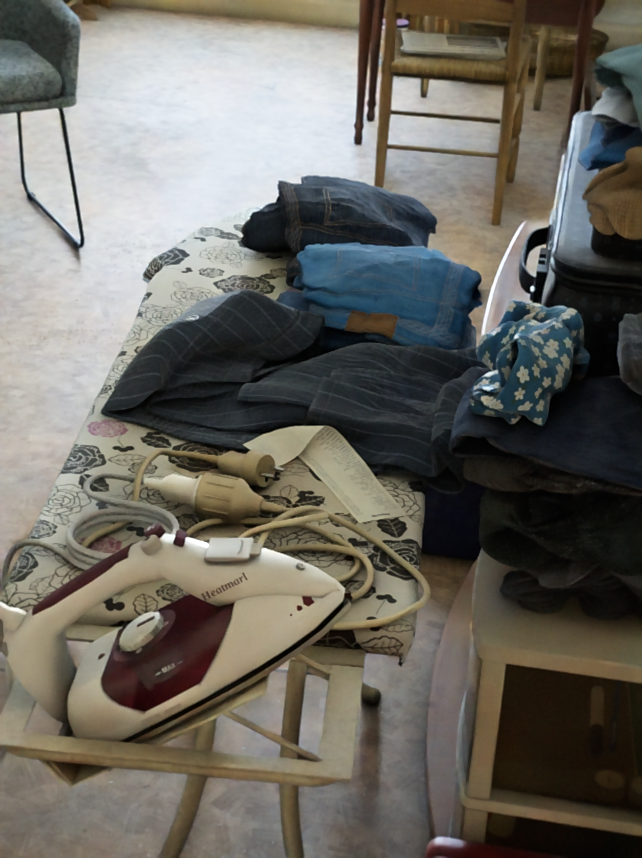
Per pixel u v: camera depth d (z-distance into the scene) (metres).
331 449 1.879
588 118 2.472
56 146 5.317
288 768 1.419
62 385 3.783
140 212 4.818
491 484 1.720
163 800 2.531
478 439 1.779
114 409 1.929
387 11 4.651
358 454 1.872
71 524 1.686
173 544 1.418
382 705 2.771
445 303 2.046
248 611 1.406
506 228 4.854
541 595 1.871
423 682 2.835
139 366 1.948
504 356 1.719
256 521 1.732
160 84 6.011
